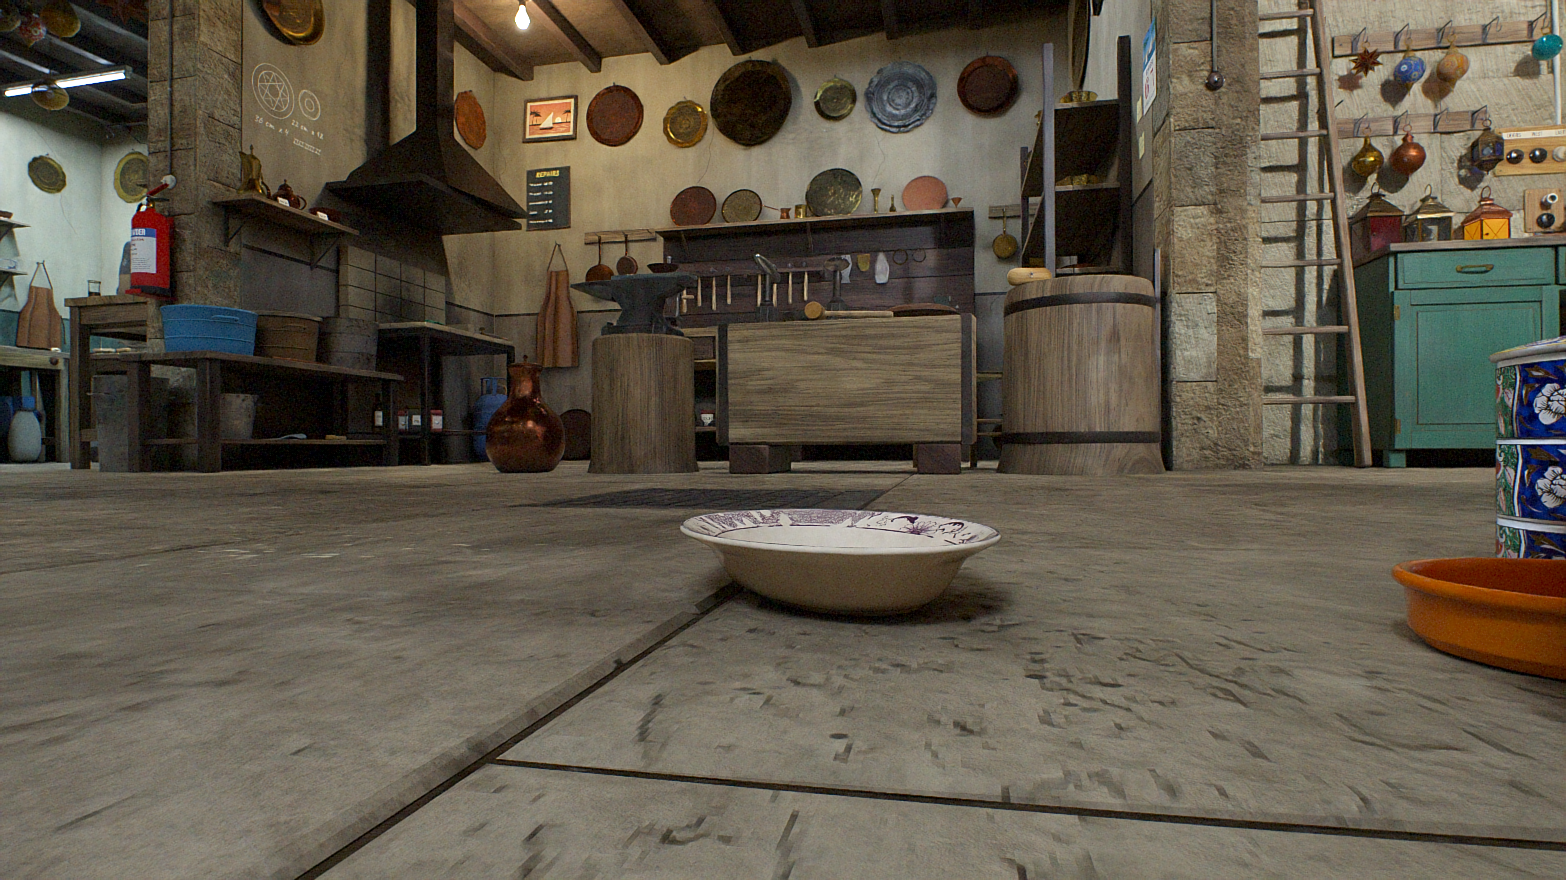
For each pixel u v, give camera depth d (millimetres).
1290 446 3432
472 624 418
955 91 5390
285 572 593
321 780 220
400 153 4726
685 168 5798
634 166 5882
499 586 531
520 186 6079
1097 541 763
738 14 5341
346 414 4543
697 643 376
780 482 2090
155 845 183
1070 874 170
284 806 204
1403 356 2939
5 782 217
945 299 4803
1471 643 322
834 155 5567
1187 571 577
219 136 3807
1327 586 510
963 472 2799
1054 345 2504
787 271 5510
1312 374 3411
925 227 5417
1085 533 833
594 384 2930
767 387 2732
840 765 233
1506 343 2869
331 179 4509
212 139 3770
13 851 179
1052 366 2507
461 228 5303
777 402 2725
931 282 5410
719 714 275
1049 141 3463
